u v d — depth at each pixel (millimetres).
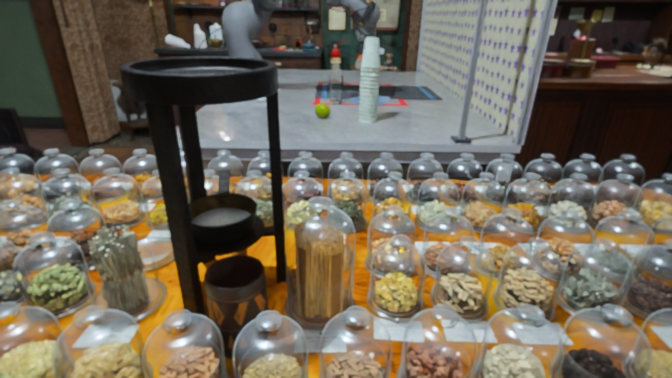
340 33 3777
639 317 631
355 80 2646
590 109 2023
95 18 3729
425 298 661
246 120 1622
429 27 2781
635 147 2112
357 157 1406
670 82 1936
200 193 684
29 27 3771
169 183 501
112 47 3840
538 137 2089
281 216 637
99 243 567
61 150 3565
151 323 598
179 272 563
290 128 1524
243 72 469
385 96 2130
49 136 3940
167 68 581
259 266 540
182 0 3647
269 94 515
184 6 3535
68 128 3599
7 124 2345
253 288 500
